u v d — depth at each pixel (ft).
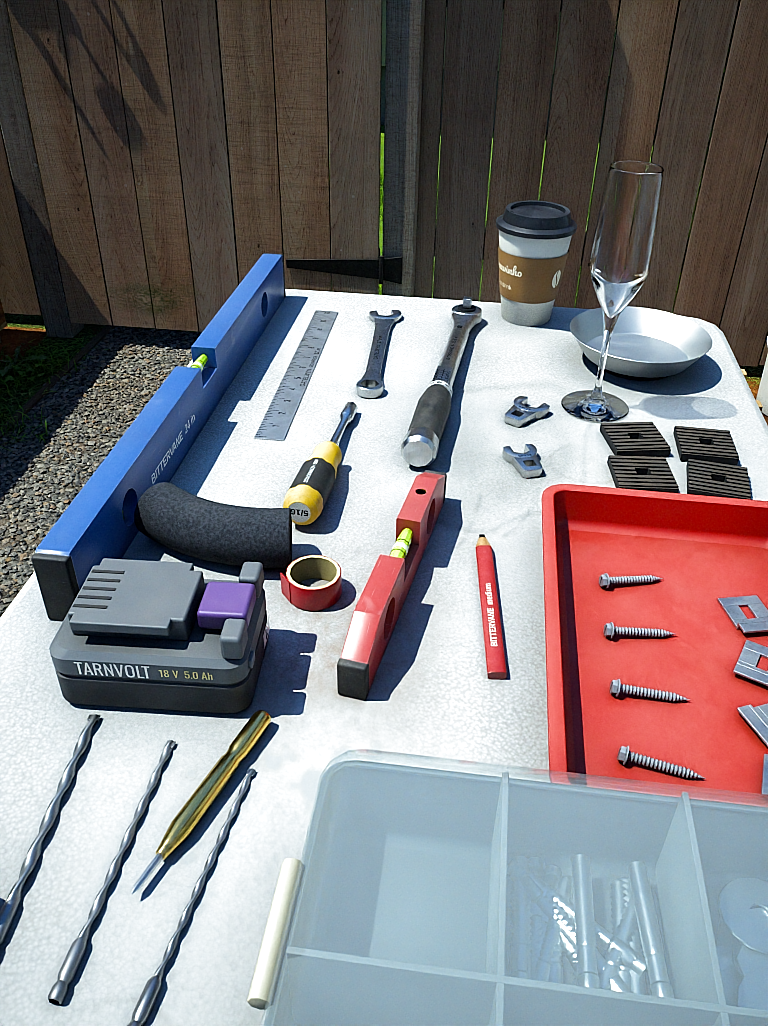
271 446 2.531
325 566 2.004
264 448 2.521
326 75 7.158
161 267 8.334
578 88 7.262
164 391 2.411
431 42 7.207
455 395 2.822
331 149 7.494
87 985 1.254
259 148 7.570
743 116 7.219
